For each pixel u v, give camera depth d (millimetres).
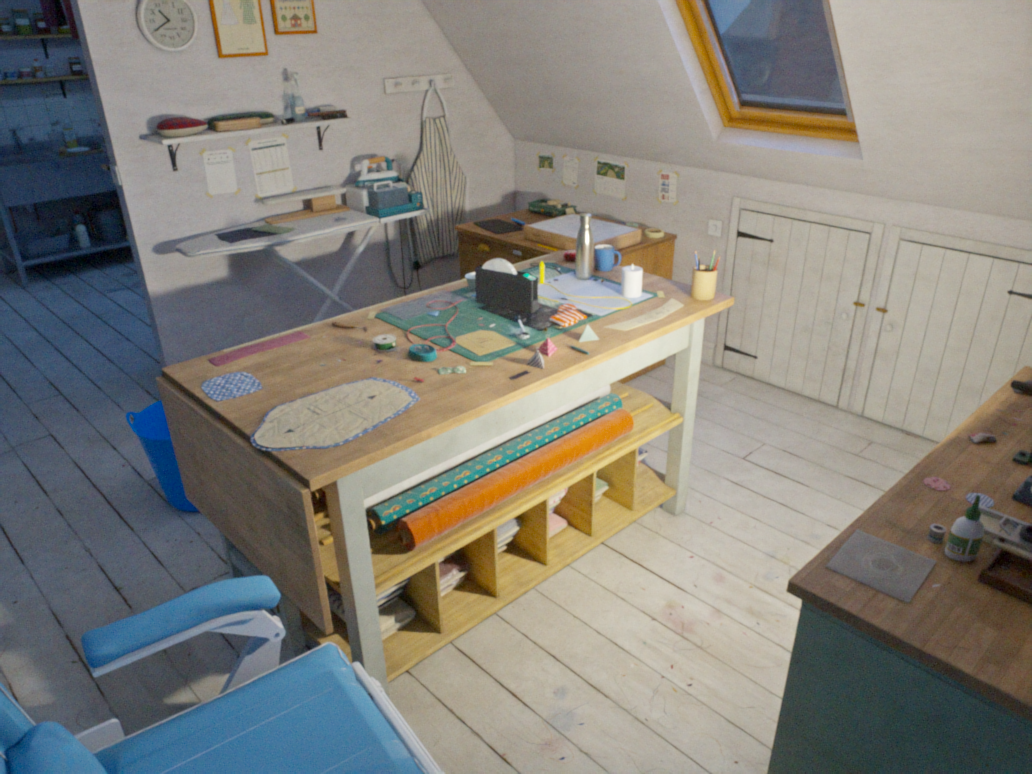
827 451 3710
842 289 3859
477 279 2843
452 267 5178
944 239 3439
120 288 5947
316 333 2648
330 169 4329
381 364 2416
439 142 4693
